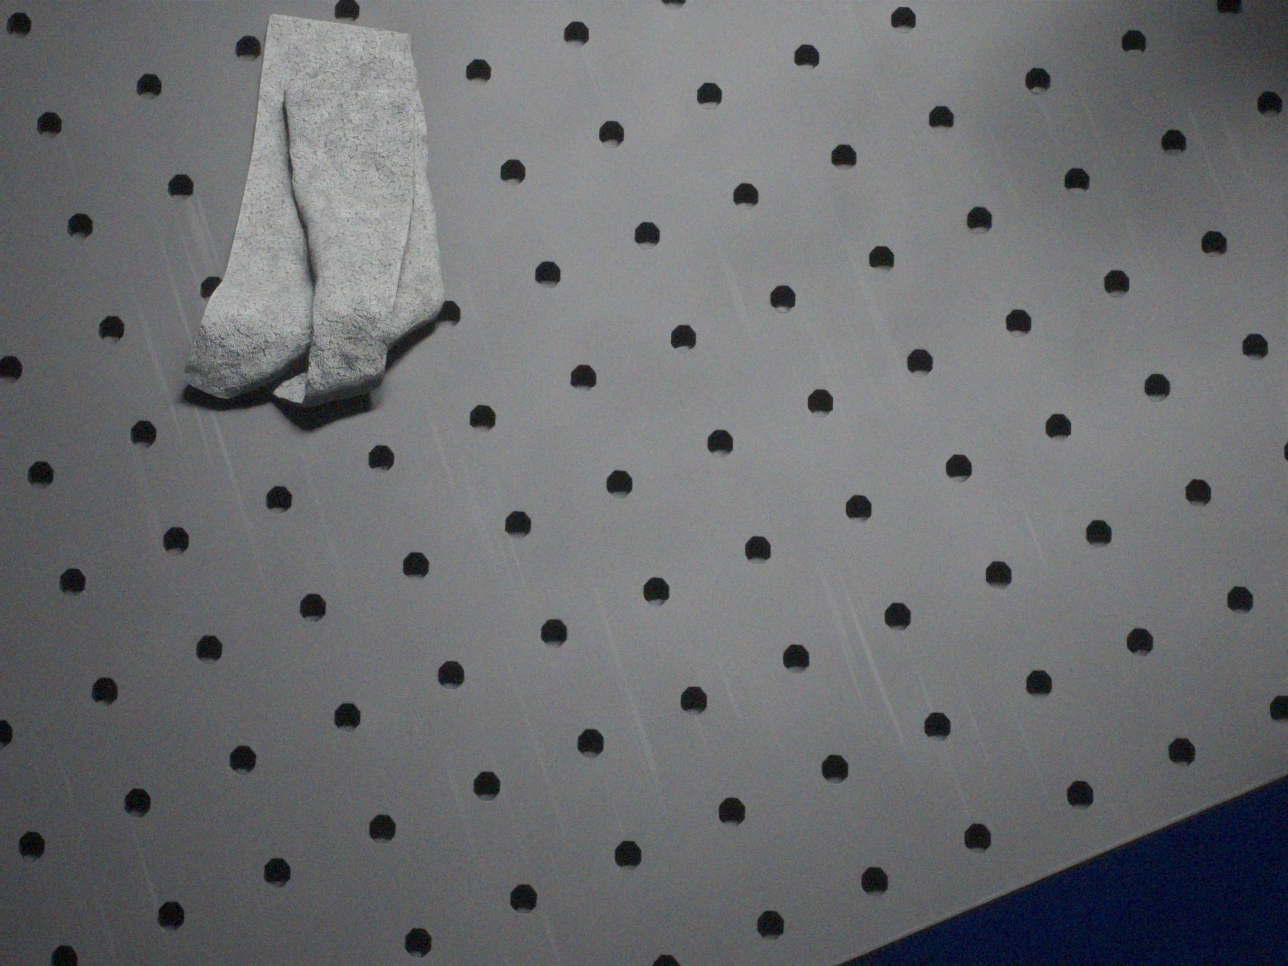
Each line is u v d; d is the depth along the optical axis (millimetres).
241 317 1490
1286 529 1500
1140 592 1492
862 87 1555
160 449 1507
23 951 1447
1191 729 1476
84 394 1514
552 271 1543
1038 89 1569
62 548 1495
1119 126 1551
